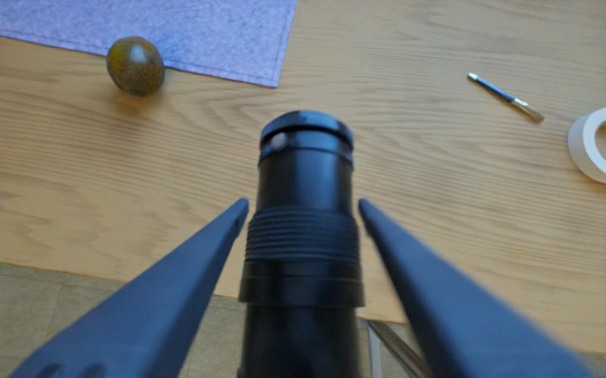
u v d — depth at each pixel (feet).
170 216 1.311
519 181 1.400
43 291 3.945
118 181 1.336
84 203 1.310
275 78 1.453
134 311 0.231
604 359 4.007
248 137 1.400
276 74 1.458
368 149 1.408
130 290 0.258
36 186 1.319
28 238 1.272
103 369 0.179
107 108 1.406
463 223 1.349
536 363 0.184
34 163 1.340
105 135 1.378
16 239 1.269
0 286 3.940
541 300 1.291
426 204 1.362
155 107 1.415
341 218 0.471
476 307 0.235
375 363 3.488
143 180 1.340
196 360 3.836
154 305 0.238
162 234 1.294
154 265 0.299
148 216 1.308
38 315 3.883
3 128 1.368
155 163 1.359
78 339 0.203
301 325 0.402
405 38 1.541
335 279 0.425
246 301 0.438
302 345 0.393
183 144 1.382
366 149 1.407
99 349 0.195
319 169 0.499
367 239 1.320
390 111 1.453
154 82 1.302
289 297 0.405
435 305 0.238
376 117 1.443
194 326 0.269
